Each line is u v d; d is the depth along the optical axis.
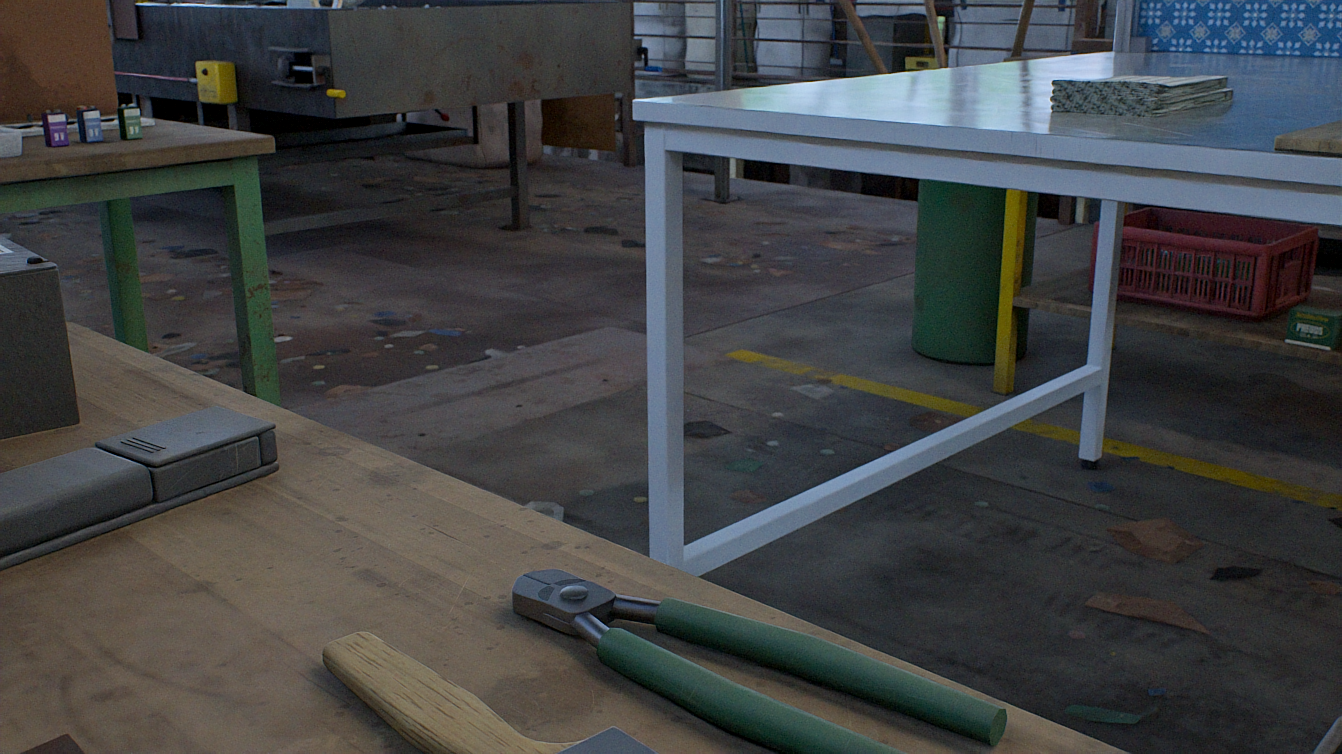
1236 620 2.047
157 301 4.117
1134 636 2.001
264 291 1.959
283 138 5.265
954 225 3.293
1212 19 2.353
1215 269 2.865
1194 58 2.253
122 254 2.242
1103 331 2.580
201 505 0.585
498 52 4.254
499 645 0.461
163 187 1.816
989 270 3.301
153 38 4.560
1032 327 3.741
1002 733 0.398
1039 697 1.834
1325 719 1.775
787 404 3.089
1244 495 2.534
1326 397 3.110
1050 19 10.044
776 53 11.909
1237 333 2.751
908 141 1.327
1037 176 1.250
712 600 0.492
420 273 4.477
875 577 2.202
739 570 2.232
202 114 4.508
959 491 2.564
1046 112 1.409
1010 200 3.021
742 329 3.743
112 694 0.431
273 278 4.411
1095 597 2.122
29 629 0.474
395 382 3.274
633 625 0.474
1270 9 2.283
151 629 0.474
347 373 3.356
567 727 0.410
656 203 1.602
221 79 4.189
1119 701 1.823
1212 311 2.889
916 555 2.284
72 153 1.725
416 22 4.011
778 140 1.453
